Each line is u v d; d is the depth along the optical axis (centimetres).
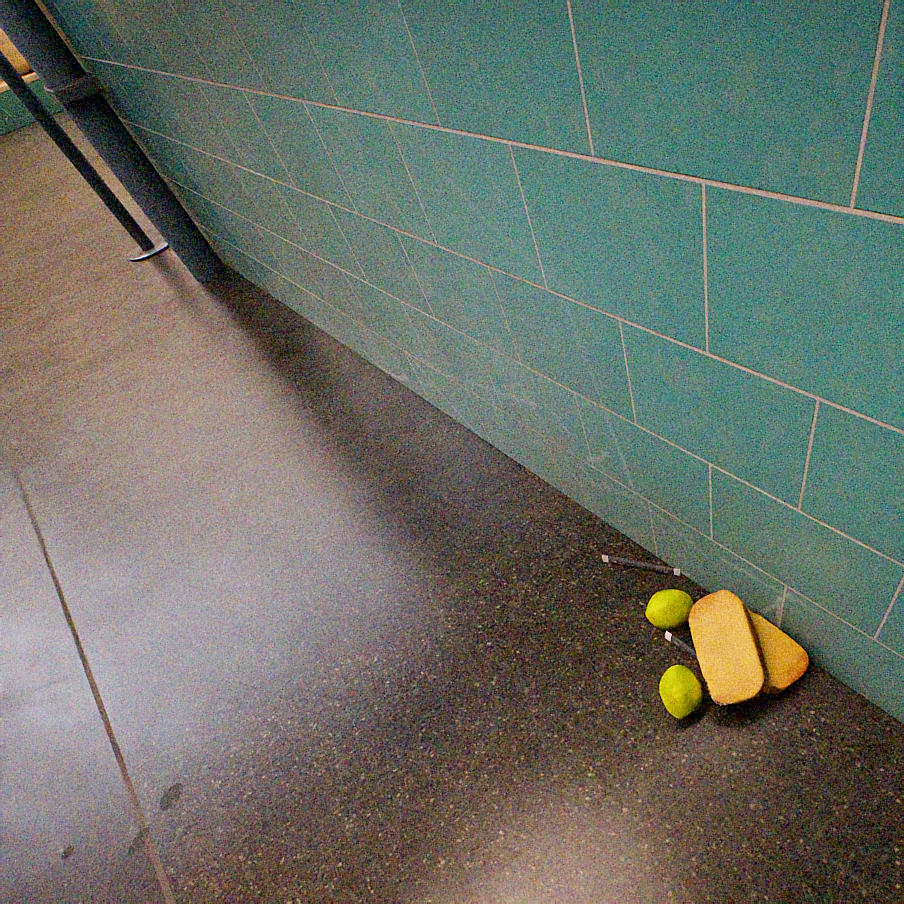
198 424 106.2
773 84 24.6
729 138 27.6
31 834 63.2
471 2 33.4
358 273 78.9
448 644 67.5
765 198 28.3
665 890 48.8
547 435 68.6
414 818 56.4
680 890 48.6
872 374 30.5
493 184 43.5
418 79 41.6
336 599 74.9
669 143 30.1
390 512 82.6
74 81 112.3
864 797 50.1
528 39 32.3
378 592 74.3
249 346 120.3
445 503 81.6
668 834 51.3
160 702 70.5
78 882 59.0
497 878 51.8
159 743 67.0
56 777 67.0
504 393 69.6
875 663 49.4
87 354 132.9
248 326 125.8
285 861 56.3
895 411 31.0
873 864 47.1
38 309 155.3
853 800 50.1
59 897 58.5
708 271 34.0
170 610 79.4
